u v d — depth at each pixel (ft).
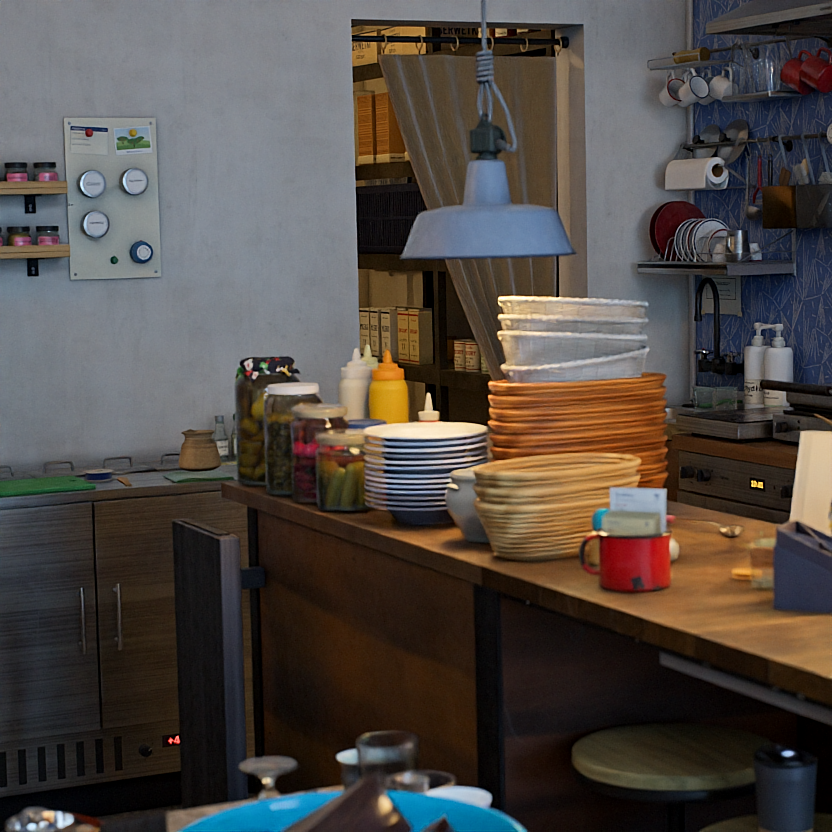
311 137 18.957
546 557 10.350
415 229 11.449
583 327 11.482
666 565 9.448
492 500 10.264
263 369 13.415
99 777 16.937
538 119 20.375
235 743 12.215
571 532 10.343
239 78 18.607
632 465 10.533
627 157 20.440
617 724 10.470
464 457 11.696
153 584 16.929
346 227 19.182
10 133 17.744
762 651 8.087
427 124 19.839
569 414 11.444
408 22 19.508
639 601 9.188
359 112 26.114
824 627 8.524
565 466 10.889
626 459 10.804
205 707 12.511
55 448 18.141
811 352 19.080
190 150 18.460
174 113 18.368
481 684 10.319
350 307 19.265
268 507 12.976
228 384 18.798
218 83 18.524
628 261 20.543
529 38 21.688
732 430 17.188
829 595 8.822
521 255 11.117
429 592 10.869
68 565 16.601
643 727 10.398
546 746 10.297
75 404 18.188
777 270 19.152
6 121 17.721
